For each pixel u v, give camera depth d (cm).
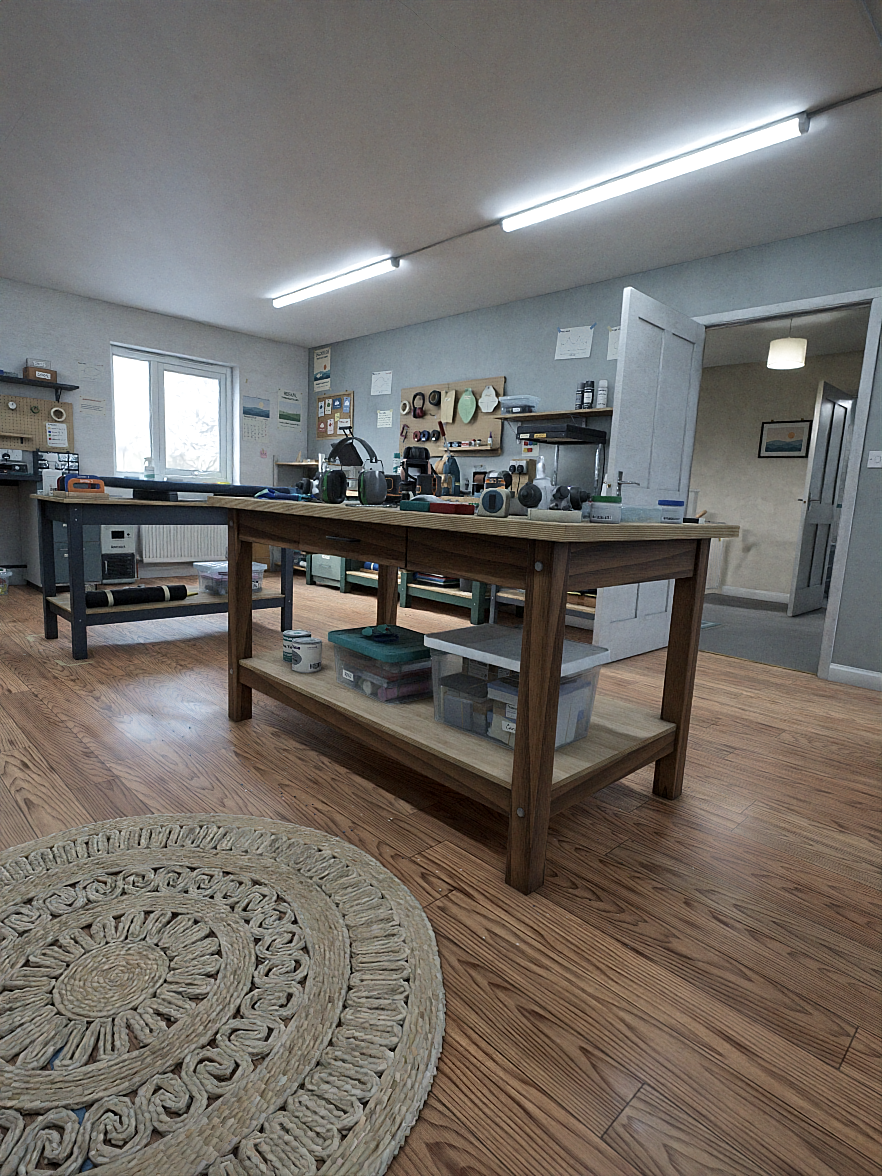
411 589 502.4
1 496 511.4
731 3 189.9
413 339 567.5
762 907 146.7
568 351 454.5
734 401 662.3
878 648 334.7
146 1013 107.8
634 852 167.3
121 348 570.3
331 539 186.0
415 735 174.7
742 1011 116.0
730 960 128.9
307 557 602.4
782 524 638.5
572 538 127.5
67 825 166.7
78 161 304.4
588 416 443.8
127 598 338.3
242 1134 88.3
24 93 252.3
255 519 224.8
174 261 435.7
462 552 154.2
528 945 130.4
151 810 176.4
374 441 617.0
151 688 280.1
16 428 509.3
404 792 194.4
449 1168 86.4
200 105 254.4
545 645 137.1
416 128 262.9
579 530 128.8
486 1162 87.4
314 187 318.8
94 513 314.7
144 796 184.0
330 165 296.4
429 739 172.4
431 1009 111.6
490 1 193.7
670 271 398.2
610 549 152.1
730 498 672.6
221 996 111.9
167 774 198.6
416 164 291.7
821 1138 93.1
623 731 185.8
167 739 225.5
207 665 319.9
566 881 153.0
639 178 286.3
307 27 208.5
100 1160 84.2
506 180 302.2
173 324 584.1
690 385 383.8
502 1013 112.8
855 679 341.9
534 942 131.3
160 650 343.9
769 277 358.4
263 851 157.3
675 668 193.3
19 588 509.8
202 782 194.4
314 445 690.0
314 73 231.4
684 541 179.6
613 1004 116.1
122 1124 90.1
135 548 589.5
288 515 209.1
